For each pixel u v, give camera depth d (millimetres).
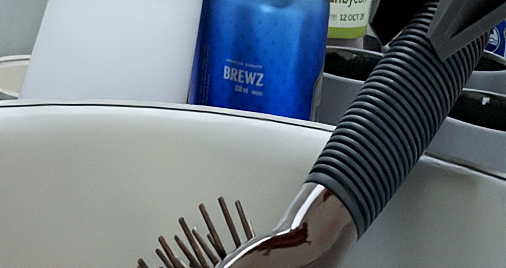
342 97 680
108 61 549
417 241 419
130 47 550
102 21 549
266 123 444
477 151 623
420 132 407
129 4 549
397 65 413
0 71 702
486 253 407
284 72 583
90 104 432
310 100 597
